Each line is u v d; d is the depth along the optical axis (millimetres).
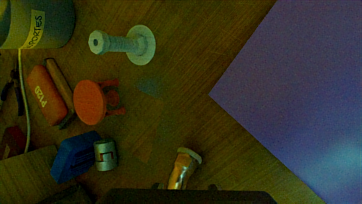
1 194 358
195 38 277
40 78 391
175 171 271
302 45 213
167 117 314
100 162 350
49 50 423
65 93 395
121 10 327
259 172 262
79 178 434
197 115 291
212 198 129
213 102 278
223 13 256
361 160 203
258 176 263
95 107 309
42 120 468
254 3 239
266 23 226
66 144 345
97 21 353
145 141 339
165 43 299
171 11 288
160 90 313
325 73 208
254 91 241
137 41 305
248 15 244
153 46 308
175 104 305
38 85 395
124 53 335
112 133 372
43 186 400
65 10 359
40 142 484
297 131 226
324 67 207
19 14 306
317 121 216
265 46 229
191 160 276
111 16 338
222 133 278
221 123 276
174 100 305
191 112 294
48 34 351
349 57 197
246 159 267
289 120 228
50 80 397
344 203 215
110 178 390
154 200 125
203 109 286
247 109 247
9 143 498
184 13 280
